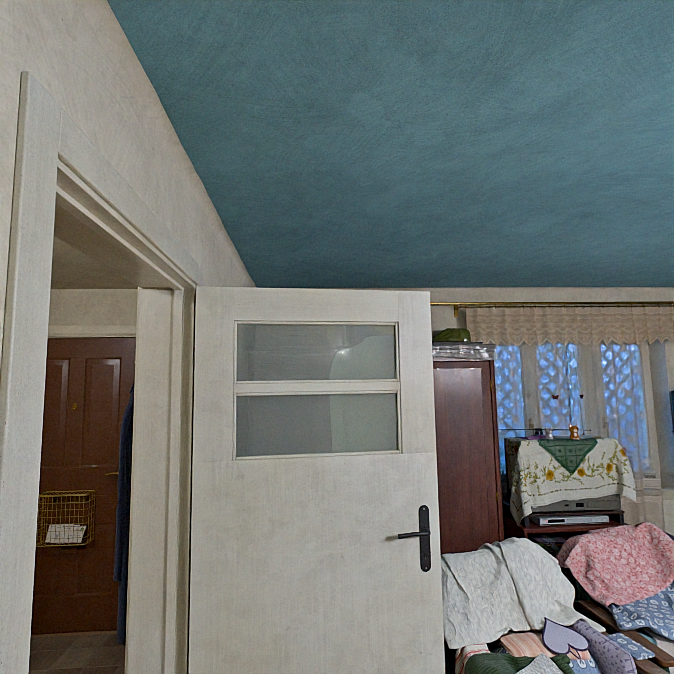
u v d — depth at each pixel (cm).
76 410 312.9
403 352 170.5
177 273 144.9
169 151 135.7
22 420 63.7
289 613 152.9
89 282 301.8
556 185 168.0
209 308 160.0
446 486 260.7
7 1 63.4
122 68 101.1
